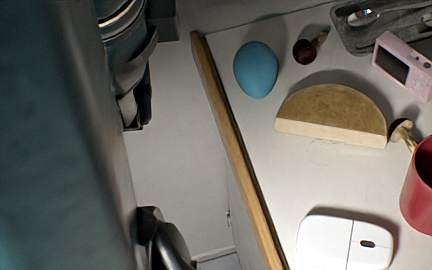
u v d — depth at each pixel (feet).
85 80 0.511
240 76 3.075
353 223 2.734
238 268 5.344
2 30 0.424
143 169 4.206
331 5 3.432
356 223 2.734
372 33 3.310
